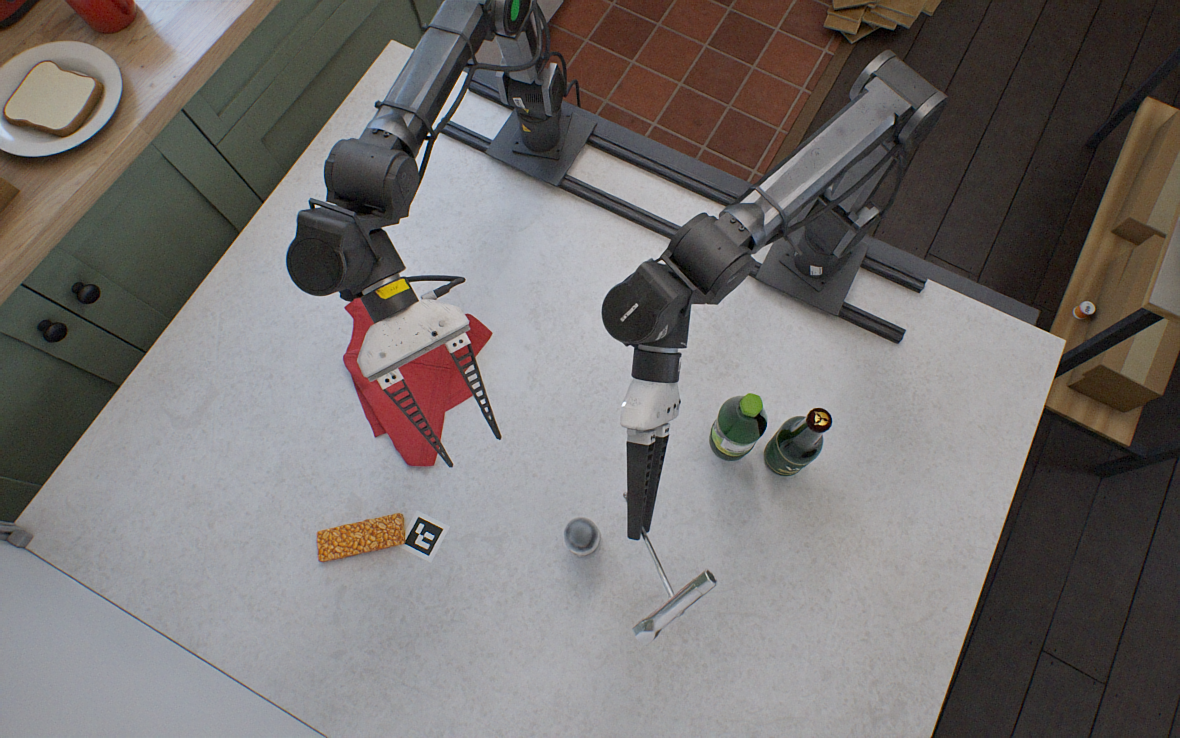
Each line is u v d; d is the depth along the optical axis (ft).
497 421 3.734
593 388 3.796
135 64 3.765
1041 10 7.706
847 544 3.542
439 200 4.160
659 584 3.475
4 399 3.887
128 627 3.251
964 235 6.817
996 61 7.481
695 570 3.497
